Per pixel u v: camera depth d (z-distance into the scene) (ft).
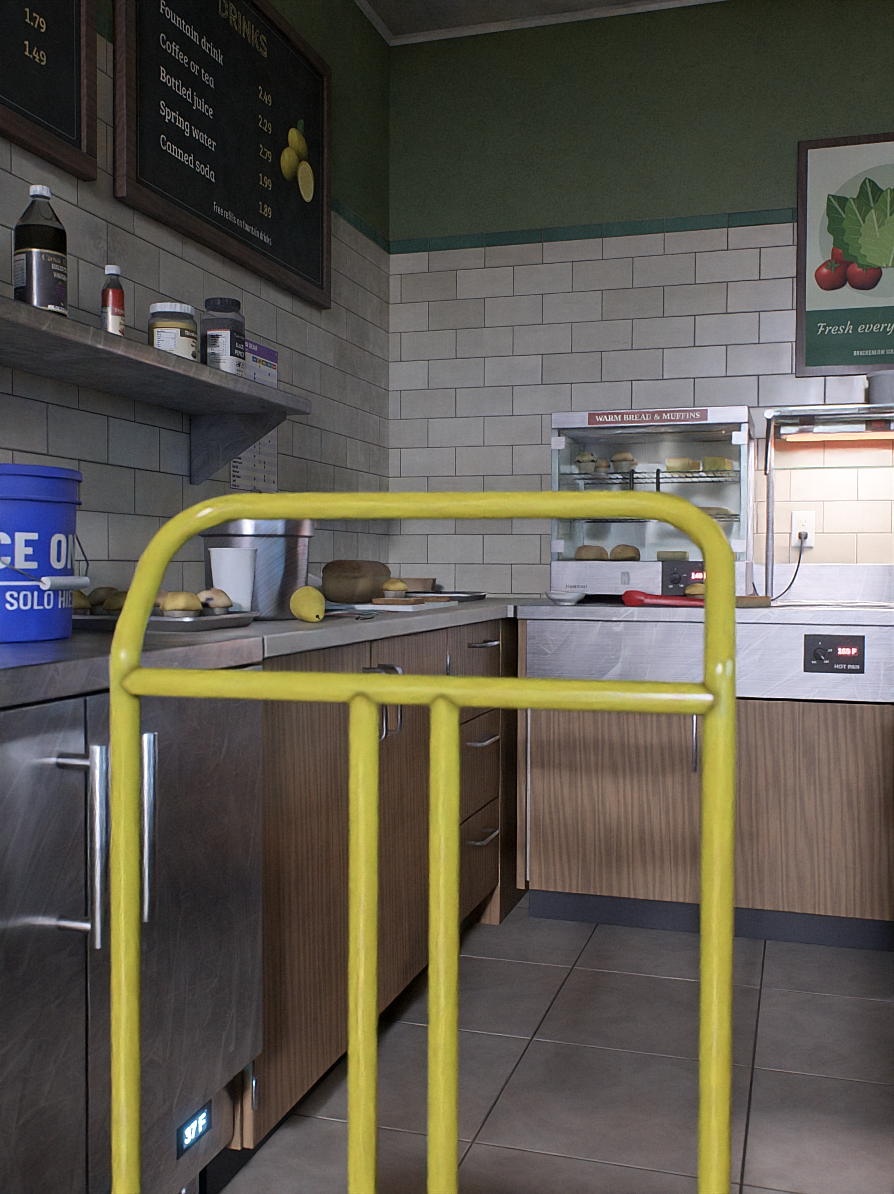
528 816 10.599
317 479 11.337
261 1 9.807
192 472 8.963
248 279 9.879
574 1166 6.312
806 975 9.287
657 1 12.229
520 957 9.681
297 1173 6.225
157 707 4.765
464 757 9.386
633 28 12.356
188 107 8.732
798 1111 6.964
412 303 13.157
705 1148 2.883
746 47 12.020
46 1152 4.094
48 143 7.078
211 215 9.090
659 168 12.312
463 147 12.940
